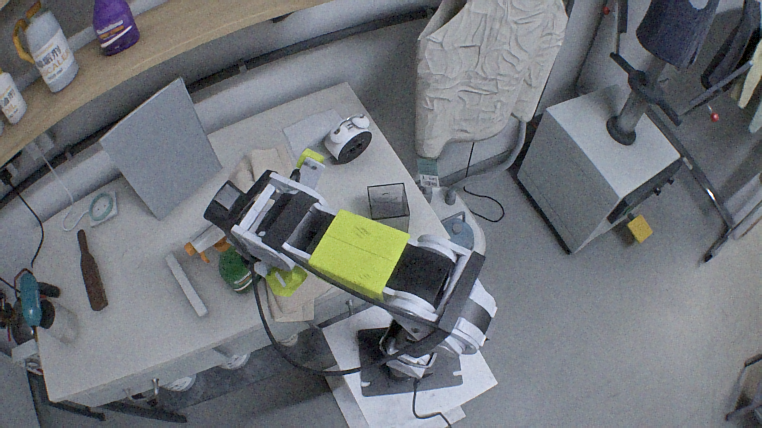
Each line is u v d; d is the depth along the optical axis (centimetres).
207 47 82.2
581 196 149.9
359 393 67.5
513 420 138.8
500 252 177.1
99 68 55.6
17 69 51.9
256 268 47.1
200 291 79.0
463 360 70.5
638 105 125.7
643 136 144.6
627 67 124.5
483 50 76.3
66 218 87.8
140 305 76.6
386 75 118.6
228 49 85.8
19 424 88.7
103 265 81.1
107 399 75.4
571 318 160.1
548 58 88.2
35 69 56.2
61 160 76.5
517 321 160.5
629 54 173.5
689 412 128.3
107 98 76.4
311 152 53.4
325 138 99.5
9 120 49.0
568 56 151.8
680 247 176.2
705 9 73.5
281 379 148.4
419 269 37.0
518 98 101.8
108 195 88.4
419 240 38.8
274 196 46.6
